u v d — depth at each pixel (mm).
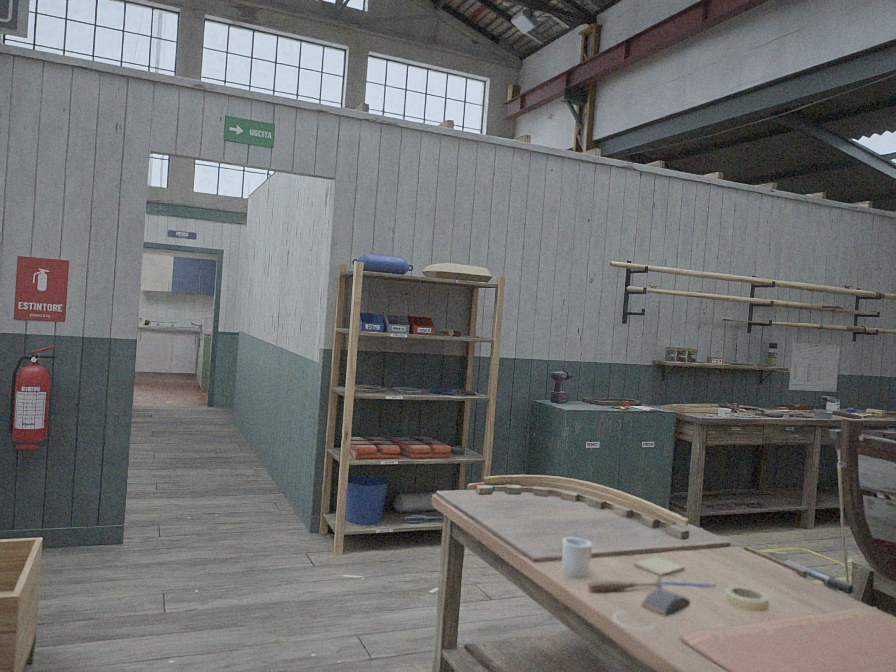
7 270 3834
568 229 5232
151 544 4145
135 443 6851
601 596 1883
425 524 4470
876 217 6548
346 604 3514
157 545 4136
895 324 6718
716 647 1599
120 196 4040
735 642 1631
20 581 2371
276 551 4184
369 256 4384
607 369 5426
